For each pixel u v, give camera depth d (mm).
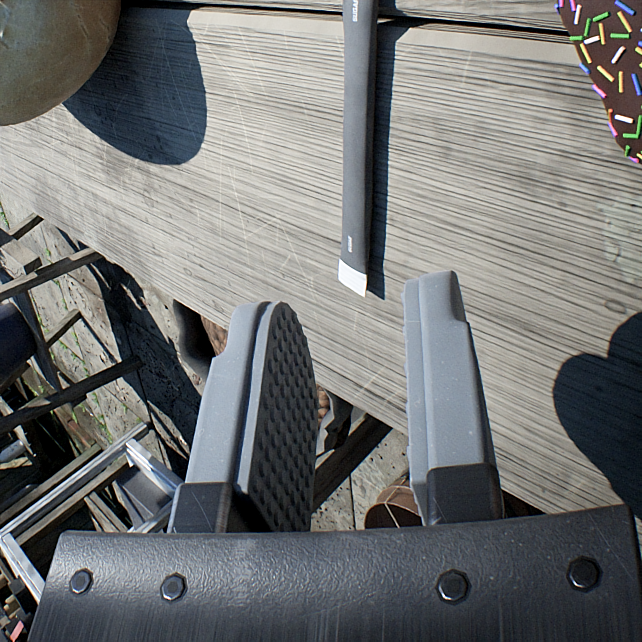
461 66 168
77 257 2423
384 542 92
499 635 75
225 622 93
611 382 163
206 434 128
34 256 2368
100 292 2719
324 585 91
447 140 180
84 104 349
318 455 906
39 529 3091
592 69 113
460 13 162
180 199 309
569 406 178
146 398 2812
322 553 95
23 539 3057
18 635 2320
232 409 130
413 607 83
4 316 2495
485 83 164
